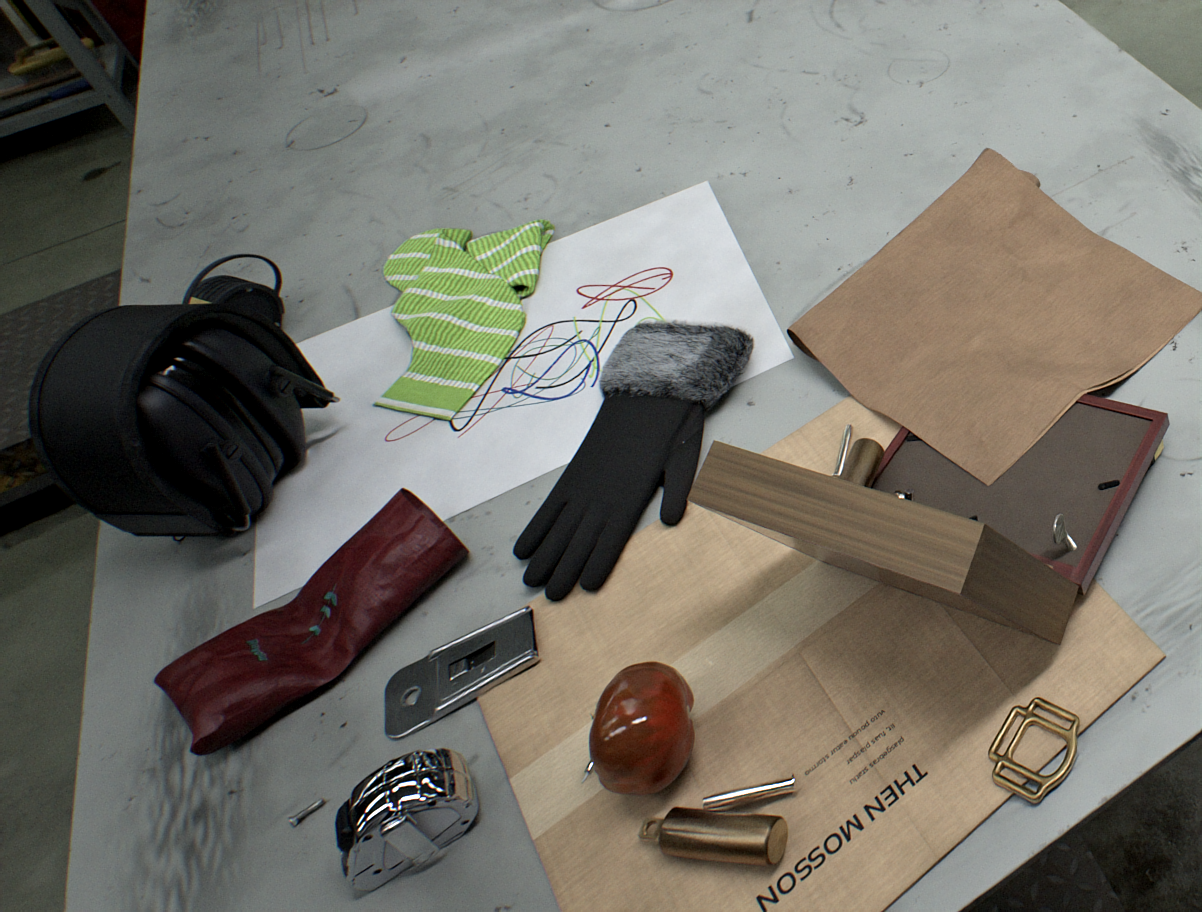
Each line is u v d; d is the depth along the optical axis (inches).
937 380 34.78
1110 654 28.35
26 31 144.69
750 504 25.51
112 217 111.71
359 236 44.42
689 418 34.85
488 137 48.95
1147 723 27.13
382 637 30.74
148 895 26.14
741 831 24.81
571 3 57.65
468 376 37.71
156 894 26.14
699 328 36.97
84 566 79.68
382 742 28.46
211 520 31.94
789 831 25.80
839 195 43.71
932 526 23.78
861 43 52.16
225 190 47.65
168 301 42.42
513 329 39.09
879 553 23.90
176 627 31.56
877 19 53.70
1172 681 27.86
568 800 26.78
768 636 29.56
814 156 45.79
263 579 32.48
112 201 113.83
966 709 27.60
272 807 27.45
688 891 25.02
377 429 36.51
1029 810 25.85
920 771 26.57
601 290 40.68
